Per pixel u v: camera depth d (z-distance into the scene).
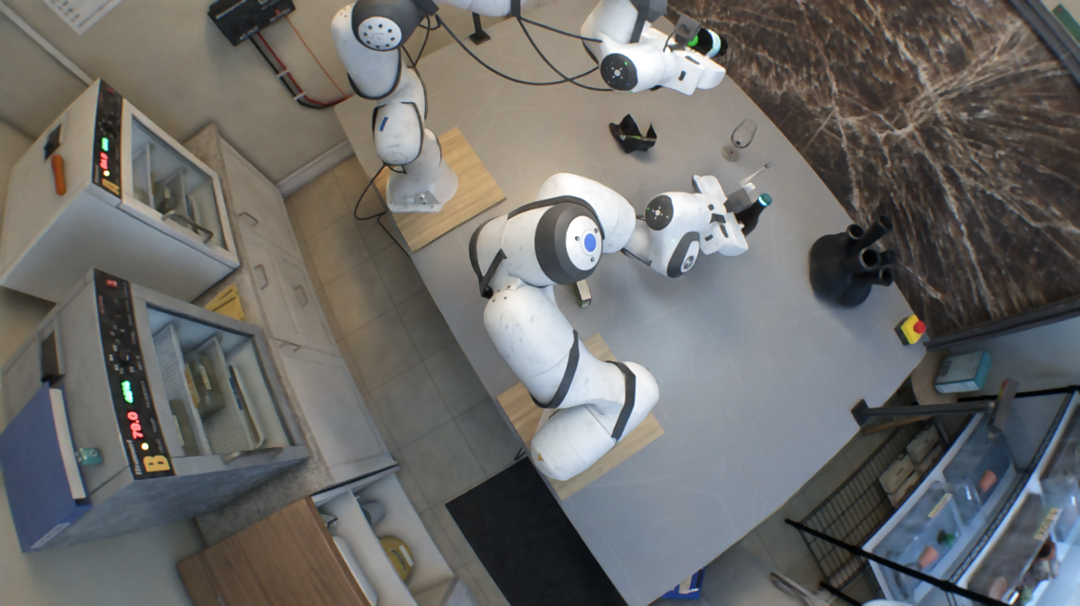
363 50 0.624
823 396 1.038
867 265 0.903
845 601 1.391
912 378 1.355
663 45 0.663
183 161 1.156
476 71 1.324
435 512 1.720
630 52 0.611
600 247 0.534
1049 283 0.606
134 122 0.901
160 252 0.951
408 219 1.171
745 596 1.234
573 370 0.577
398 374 1.876
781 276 1.127
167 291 1.090
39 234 0.610
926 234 0.924
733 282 1.125
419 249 1.154
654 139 1.145
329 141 1.998
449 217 1.169
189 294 1.177
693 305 1.110
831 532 1.641
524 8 1.746
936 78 0.672
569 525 1.697
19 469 0.437
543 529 1.696
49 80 0.785
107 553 0.676
